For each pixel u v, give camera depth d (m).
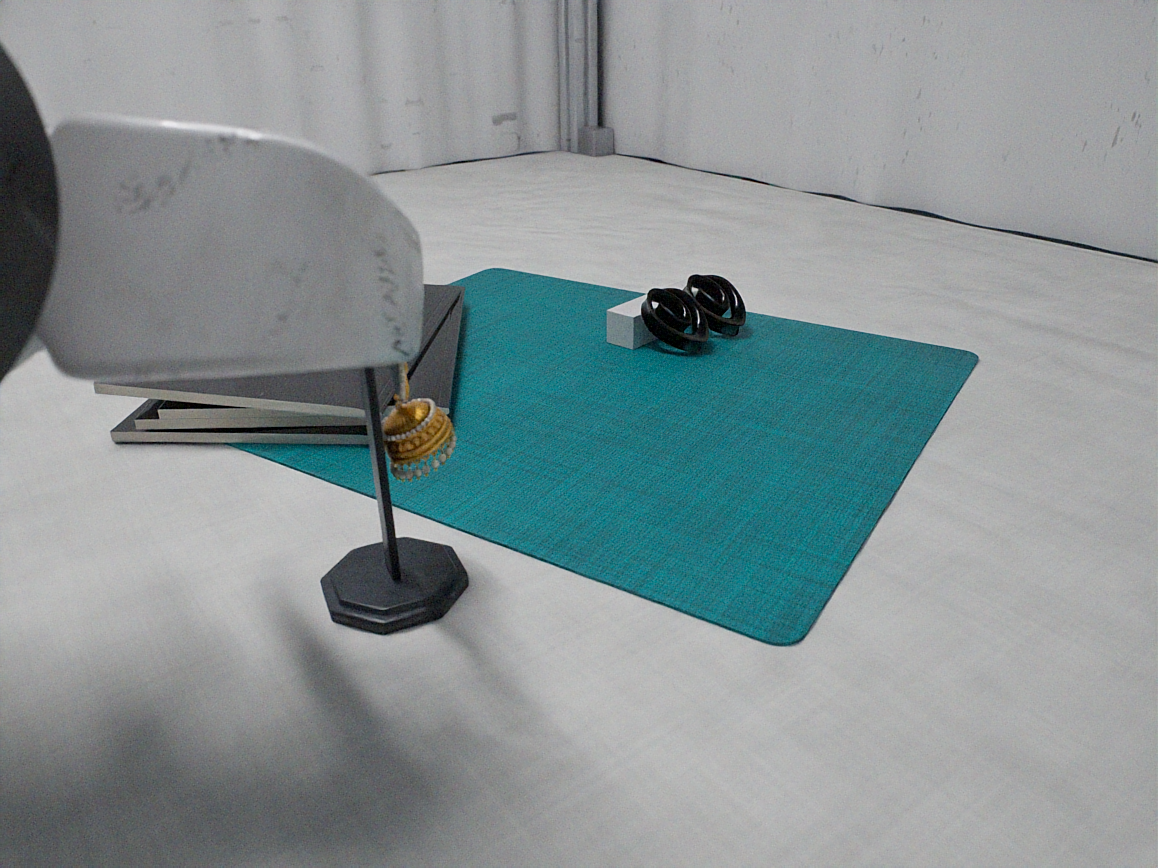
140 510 0.404
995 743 0.274
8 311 0.153
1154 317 0.620
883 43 0.887
